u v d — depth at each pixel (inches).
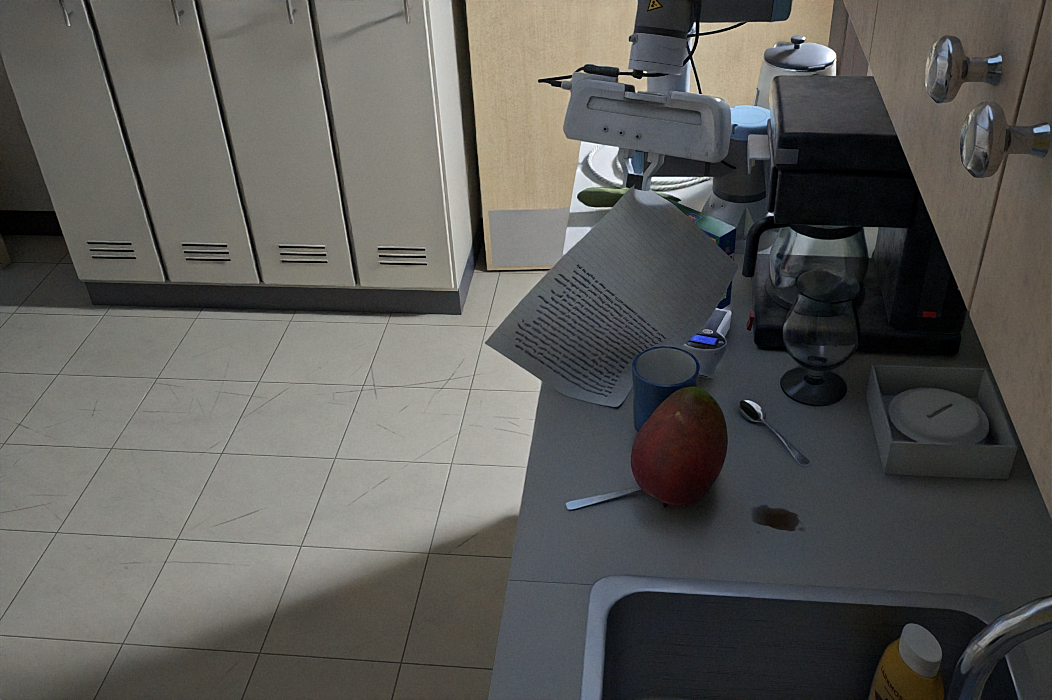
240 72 109.29
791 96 53.16
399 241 119.23
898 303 54.05
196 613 90.57
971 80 20.71
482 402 112.32
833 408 52.81
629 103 48.67
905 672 39.32
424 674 84.33
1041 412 17.80
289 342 123.15
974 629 42.22
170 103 112.35
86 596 92.73
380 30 104.86
